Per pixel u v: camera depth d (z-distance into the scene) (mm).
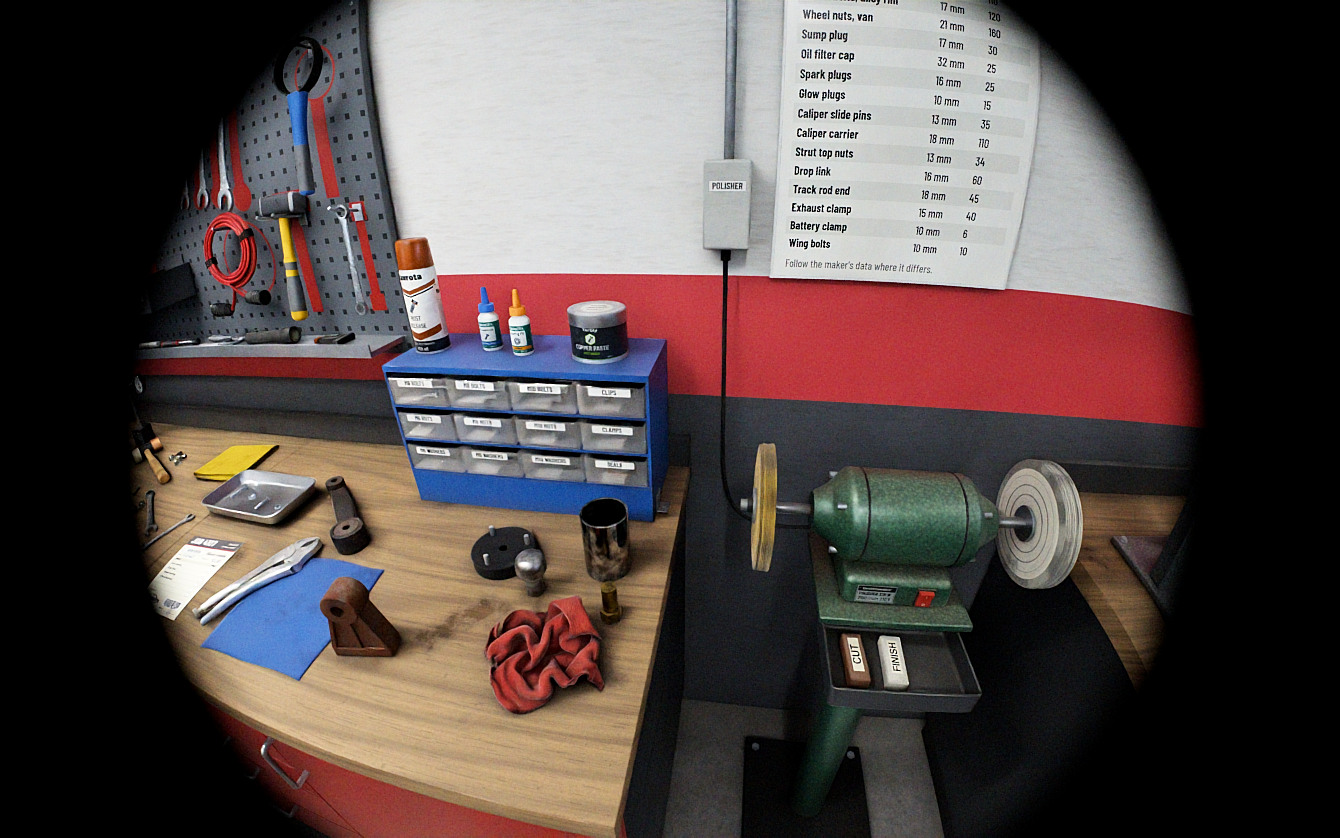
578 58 727
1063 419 879
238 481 946
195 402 1237
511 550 775
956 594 729
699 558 1191
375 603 697
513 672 572
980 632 1069
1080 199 696
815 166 740
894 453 974
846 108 693
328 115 784
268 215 848
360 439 1145
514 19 707
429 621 671
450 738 518
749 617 1263
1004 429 910
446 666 605
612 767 495
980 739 990
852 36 643
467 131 804
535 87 756
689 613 1291
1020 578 685
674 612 996
